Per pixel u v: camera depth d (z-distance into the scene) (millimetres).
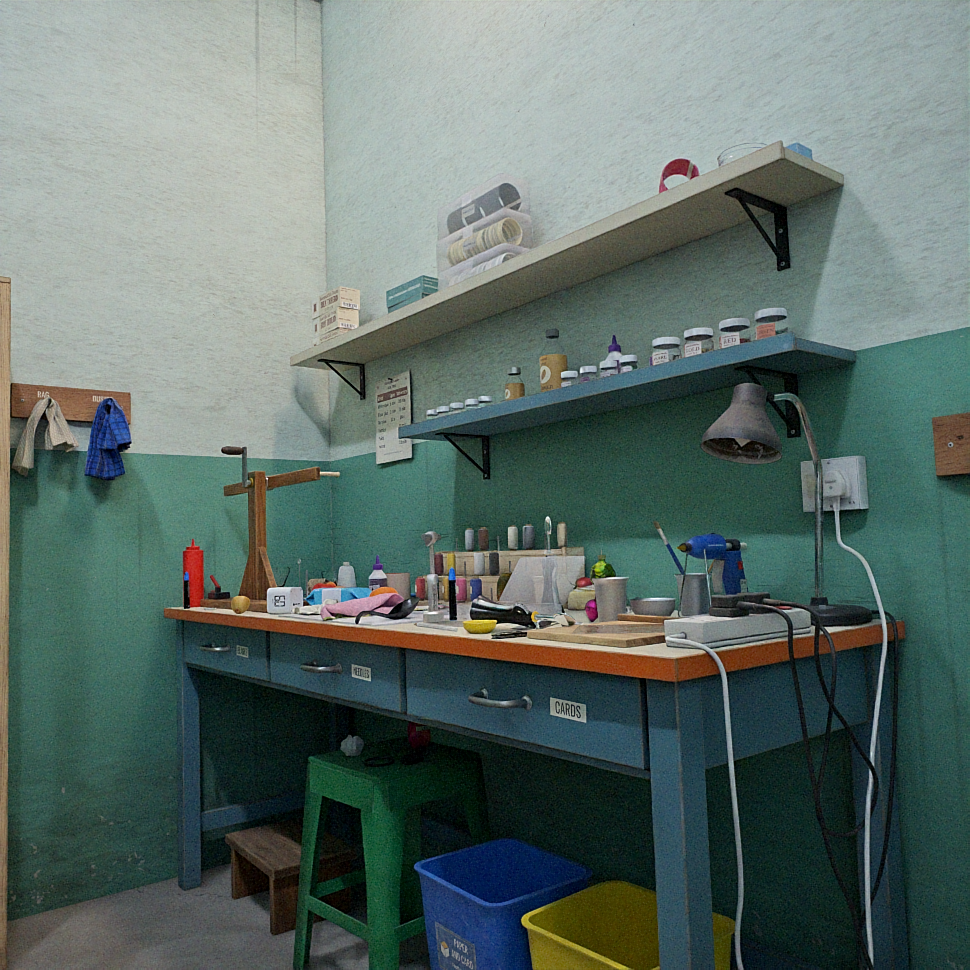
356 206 2715
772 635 1146
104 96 2458
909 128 1349
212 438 2577
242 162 2707
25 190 2309
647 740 1070
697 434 1659
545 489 1998
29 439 2191
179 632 2372
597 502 1866
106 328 2411
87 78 2432
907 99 1352
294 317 2778
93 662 2322
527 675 1235
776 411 1469
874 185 1392
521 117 2090
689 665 1008
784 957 1441
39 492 2272
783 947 1495
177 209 2565
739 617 1109
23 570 2234
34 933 2076
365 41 2690
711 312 1639
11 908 2158
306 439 2771
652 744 1049
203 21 2663
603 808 1835
